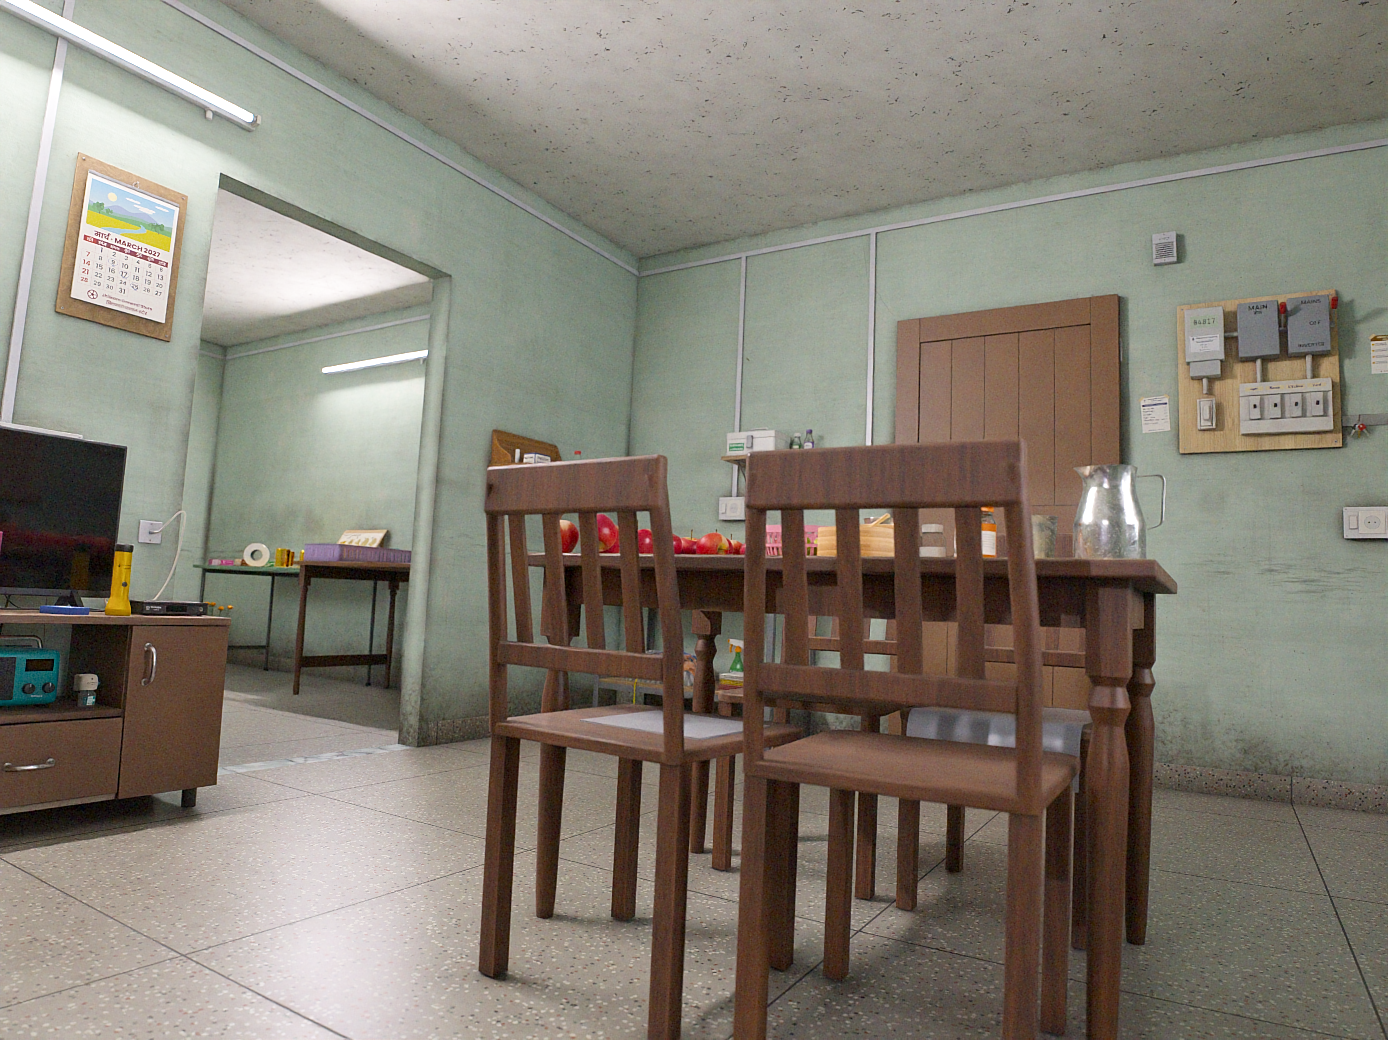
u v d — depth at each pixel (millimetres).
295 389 6710
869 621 2447
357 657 5490
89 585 2350
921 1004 1437
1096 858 1240
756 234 4660
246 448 6983
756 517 1227
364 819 2443
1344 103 3159
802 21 2918
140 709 2301
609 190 4232
